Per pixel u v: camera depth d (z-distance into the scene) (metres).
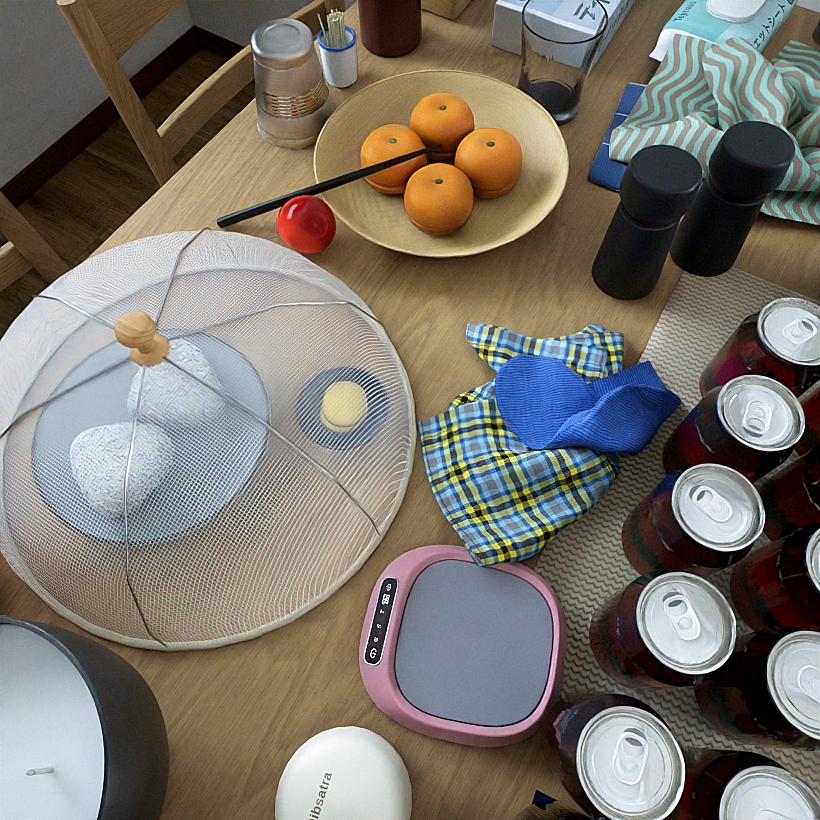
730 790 0.325
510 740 0.408
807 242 0.599
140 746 0.320
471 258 0.594
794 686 0.344
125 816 0.298
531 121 0.638
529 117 0.639
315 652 0.447
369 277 0.586
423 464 0.507
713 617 0.360
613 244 0.531
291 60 0.585
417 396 0.533
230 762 0.418
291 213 0.541
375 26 0.687
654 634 0.356
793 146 0.482
